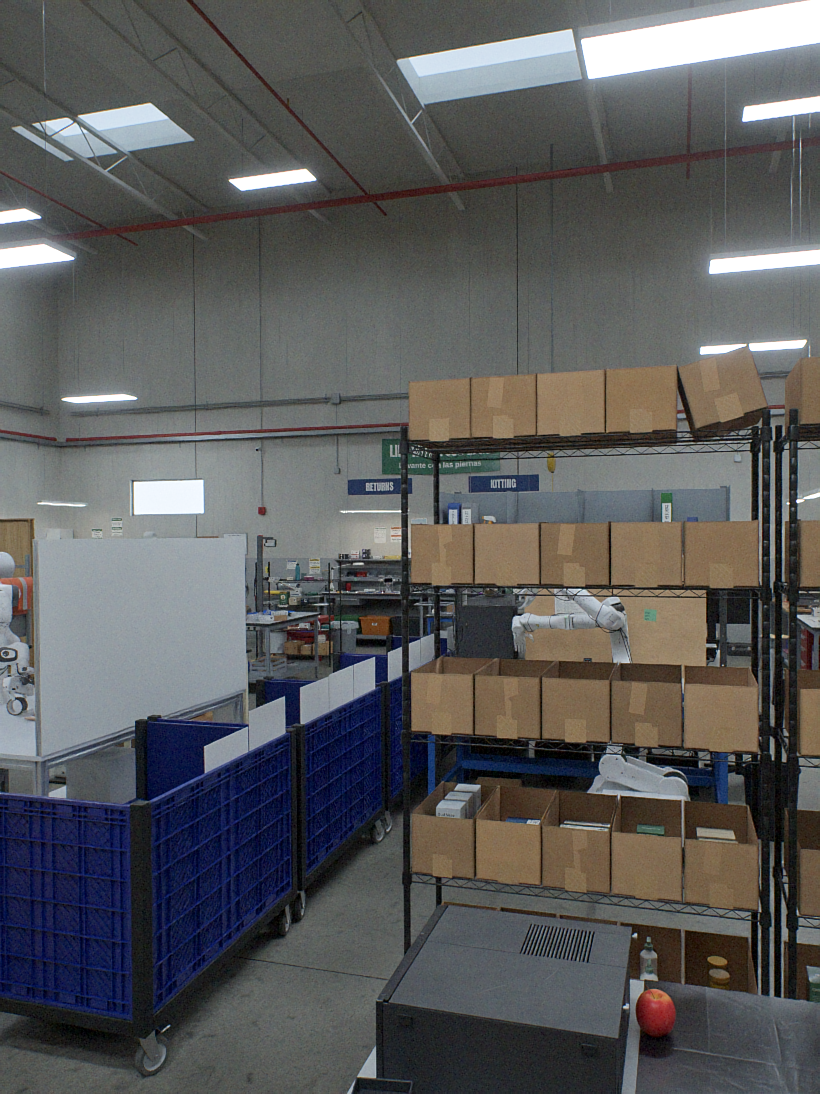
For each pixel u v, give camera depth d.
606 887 2.889
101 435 17.001
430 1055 1.436
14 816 3.075
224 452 16.222
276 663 10.871
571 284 14.295
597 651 5.709
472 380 2.985
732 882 2.769
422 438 3.046
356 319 15.404
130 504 16.860
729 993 1.799
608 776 5.073
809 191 13.224
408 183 15.074
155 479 16.753
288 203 15.741
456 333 14.878
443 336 14.947
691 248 13.737
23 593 7.576
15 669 4.692
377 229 15.256
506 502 6.399
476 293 14.762
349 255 15.418
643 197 13.935
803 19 3.988
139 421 16.744
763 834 2.734
